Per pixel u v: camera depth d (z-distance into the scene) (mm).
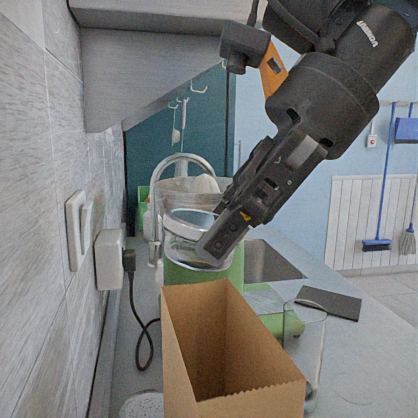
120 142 1464
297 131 189
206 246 216
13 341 195
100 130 491
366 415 490
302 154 190
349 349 638
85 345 430
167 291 337
